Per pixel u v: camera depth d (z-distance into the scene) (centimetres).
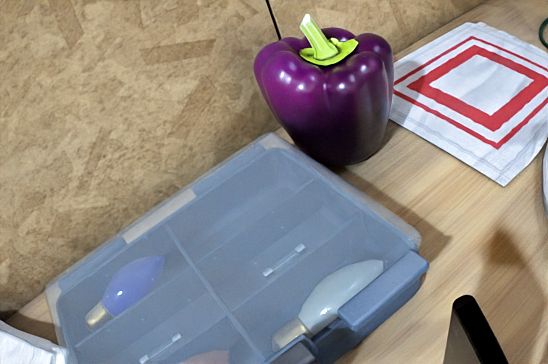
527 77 35.9
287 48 31.2
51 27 26.8
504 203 27.8
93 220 35.5
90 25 28.4
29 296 34.7
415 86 39.5
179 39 32.7
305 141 32.5
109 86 31.4
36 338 28.2
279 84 29.3
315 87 28.8
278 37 38.0
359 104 29.0
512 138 31.4
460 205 28.9
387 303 20.8
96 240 36.4
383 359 23.1
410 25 44.8
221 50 35.1
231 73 36.5
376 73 28.4
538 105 32.9
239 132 39.6
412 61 42.7
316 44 30.2
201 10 32.6
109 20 29.0
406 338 23.6
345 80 28.1
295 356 19.2
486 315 22.8
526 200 27.3
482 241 26.3
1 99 26.8
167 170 37.4
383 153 34.8
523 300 22.5
